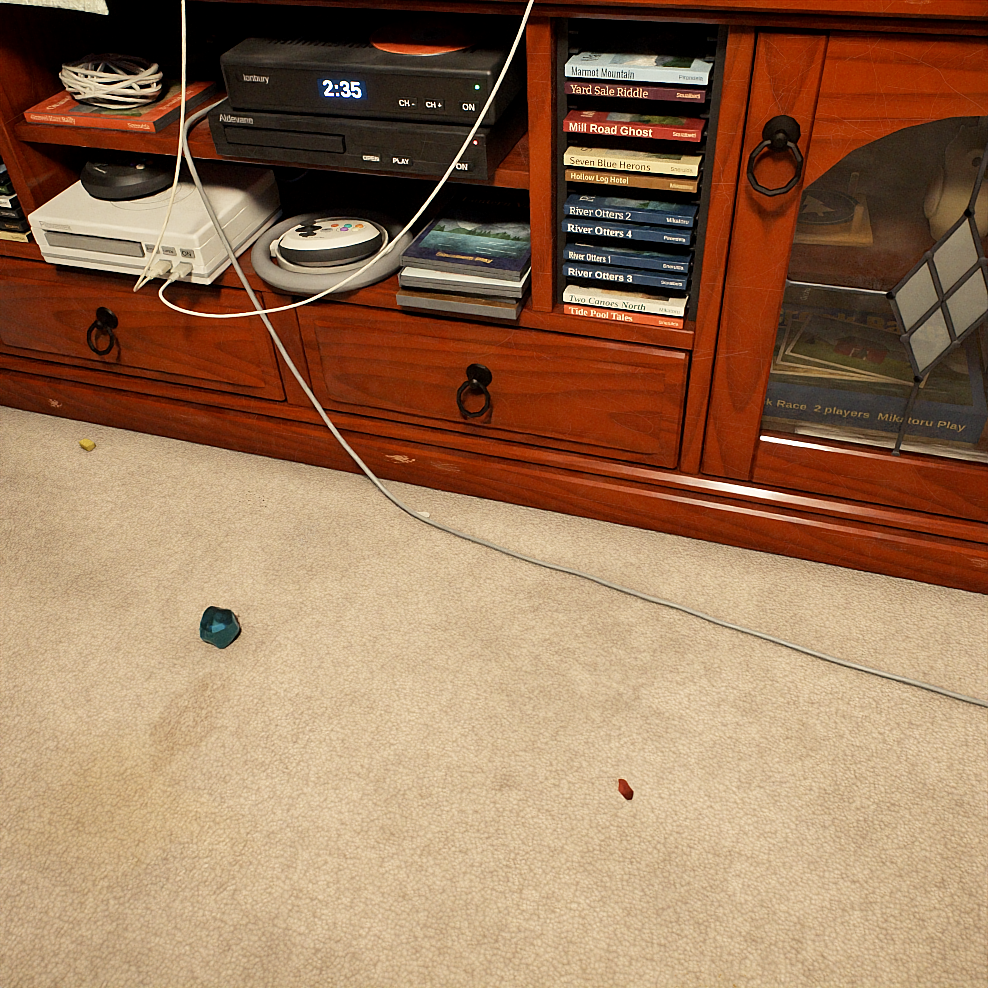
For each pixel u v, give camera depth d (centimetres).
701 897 77.9
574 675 95.7
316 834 83.8
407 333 105.8
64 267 117.1
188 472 123.3
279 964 75.4
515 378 104.1
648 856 80.8
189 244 103.2
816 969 73.3
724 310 91.6
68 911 79.5
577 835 82.6
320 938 76.8
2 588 108.7
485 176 89.1
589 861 80.7
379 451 117.0
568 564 107.5
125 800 87.2
